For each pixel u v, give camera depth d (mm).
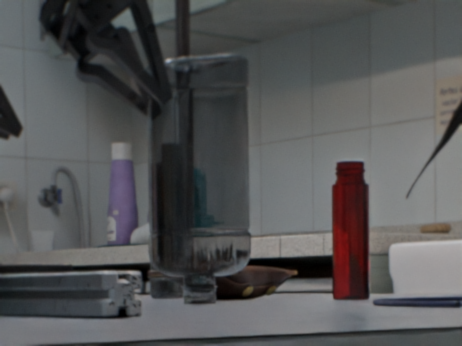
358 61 2770
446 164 2574
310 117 2906
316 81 2884
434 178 2602
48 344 287
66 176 3384
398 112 2677
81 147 3412
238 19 2783
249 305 828
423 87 2616
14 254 2779
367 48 2745
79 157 3409
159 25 2850
